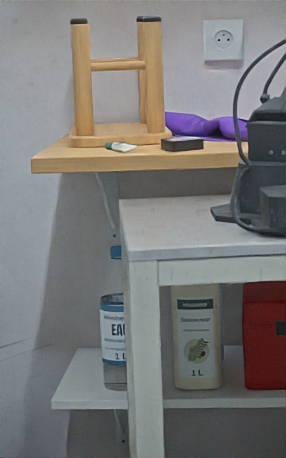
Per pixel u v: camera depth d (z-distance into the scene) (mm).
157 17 2335
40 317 2735
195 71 2624
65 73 2646
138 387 1741
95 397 2375
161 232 1832
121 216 2037
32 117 2667
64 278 2717
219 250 1716
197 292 2360
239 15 2599
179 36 2615
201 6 2602
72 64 2566
